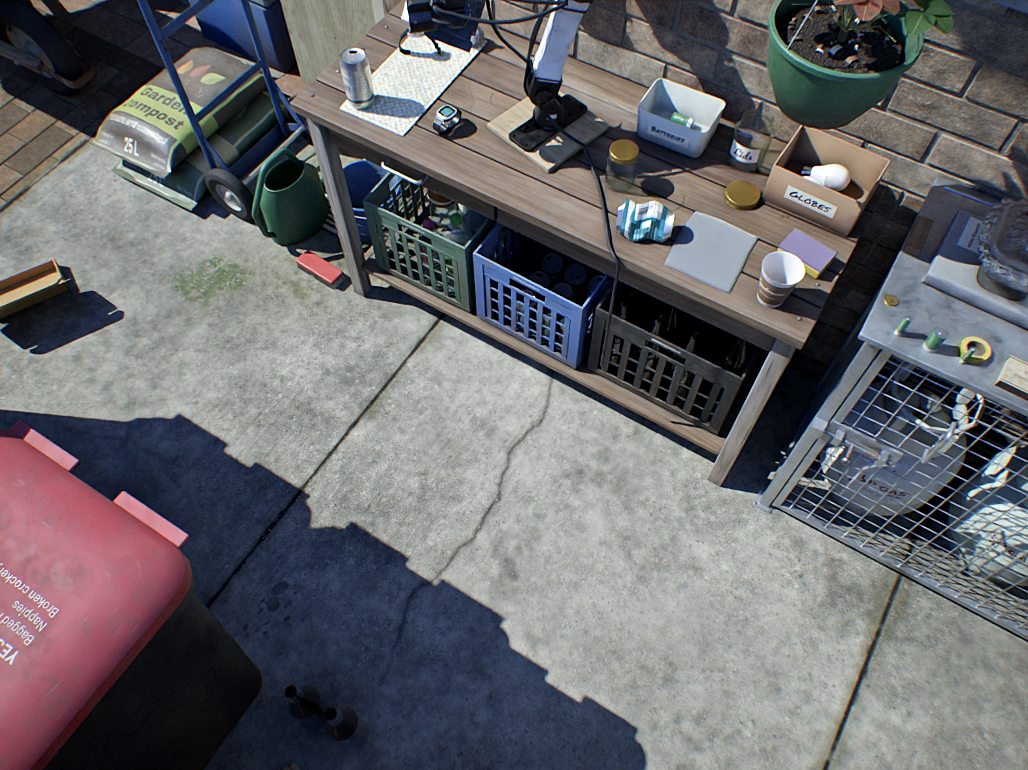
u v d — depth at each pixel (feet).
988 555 6.657
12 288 8.729
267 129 9.675
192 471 7.647
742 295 5.489
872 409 6.732
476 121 6.342
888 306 5.158
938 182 5.690
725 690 6.645
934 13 4.010
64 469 4.513
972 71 5.098
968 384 4.877
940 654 6.781
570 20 5.415
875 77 4.243
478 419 7.912
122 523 4.288
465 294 7.708
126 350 8.330
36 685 3.854
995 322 5.093
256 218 8.459
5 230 9.144
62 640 3.949
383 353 8.299
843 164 5.893
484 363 8.234
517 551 7.243
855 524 6.880
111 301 8.643
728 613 6.959
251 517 7.414
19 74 10.463
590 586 7.081
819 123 4.671
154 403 8.016
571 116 6.257
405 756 6.406
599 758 6.394
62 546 4.179
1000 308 5.038
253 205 8.373
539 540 7.293
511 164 6.109
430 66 6.644
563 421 7.897
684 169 6.087
